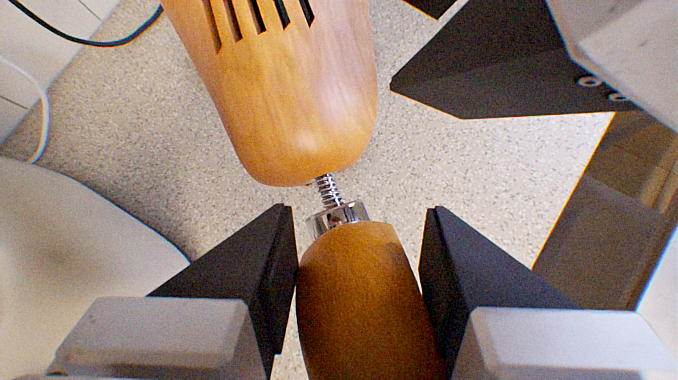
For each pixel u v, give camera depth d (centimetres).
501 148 37.5
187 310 5.7
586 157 36.3
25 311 19.8
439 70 6.4
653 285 43.2
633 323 5.3
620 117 127.2
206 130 41.8
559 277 87.9
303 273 9.4
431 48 6.7
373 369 7.3
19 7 35.3
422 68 6.9
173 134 42.1
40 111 44.9
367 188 38.0
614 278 86.5
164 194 40.4
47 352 21.5
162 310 5.7
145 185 41.0
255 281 6.7
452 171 37.5
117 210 37.2
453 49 6.2
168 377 5.2
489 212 36.1
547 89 5.8
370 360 7.3
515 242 35.1
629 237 88.3
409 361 7.4
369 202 37.7
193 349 5.1
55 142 43.6
